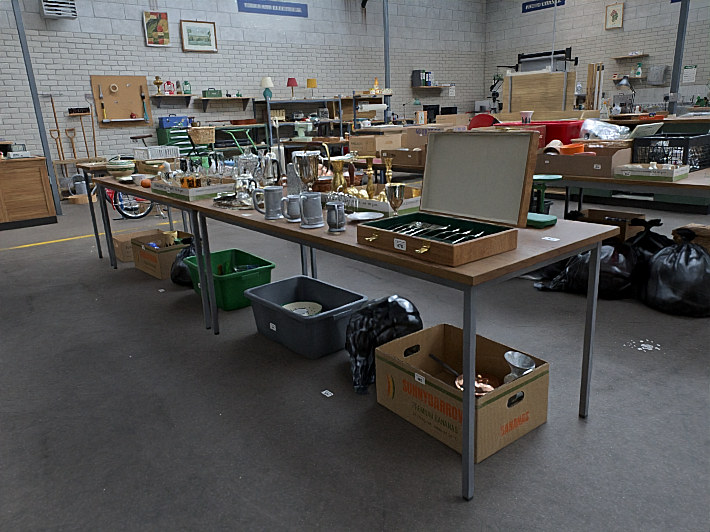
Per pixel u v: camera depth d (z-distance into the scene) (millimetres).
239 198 2502
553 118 6892
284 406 2177
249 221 2251
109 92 8537
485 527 1515
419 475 1736
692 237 2875
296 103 10705
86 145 8345
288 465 1814
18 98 7838
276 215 2211
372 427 2006
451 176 1822
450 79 13308
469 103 13908
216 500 1668
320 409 2142
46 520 1626
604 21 11518
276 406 2179
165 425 2085
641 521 1518
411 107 12668
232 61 9723
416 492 1661
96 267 4374
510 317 2975
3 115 7766
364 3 11201
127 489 1738
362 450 1874
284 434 1988
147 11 8644
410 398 1989
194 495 1694
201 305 3384
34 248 5132
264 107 10285
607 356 2480
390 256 1594
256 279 3300
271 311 2712
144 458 1890
